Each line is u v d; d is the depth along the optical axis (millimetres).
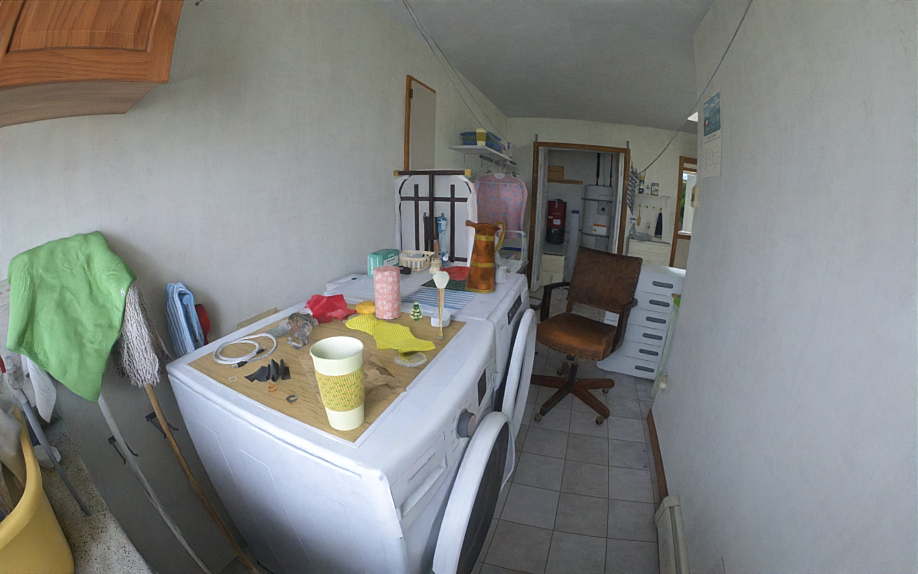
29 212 337
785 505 481
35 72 153
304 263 1376
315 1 1040
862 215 363
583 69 2277
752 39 697
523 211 3293
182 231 816
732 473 809
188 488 839
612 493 1467
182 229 815
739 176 1026
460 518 640
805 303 601
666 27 1307
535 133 4388
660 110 2974
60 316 397
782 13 458
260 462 608
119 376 625
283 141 1137
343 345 588
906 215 221
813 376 524
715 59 1075
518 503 1458
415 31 1795
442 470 633
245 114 939
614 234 4212
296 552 732
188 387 661
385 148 1819
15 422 177
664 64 1819
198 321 849
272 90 1016
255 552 926
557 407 2231
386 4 1414
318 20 1099
